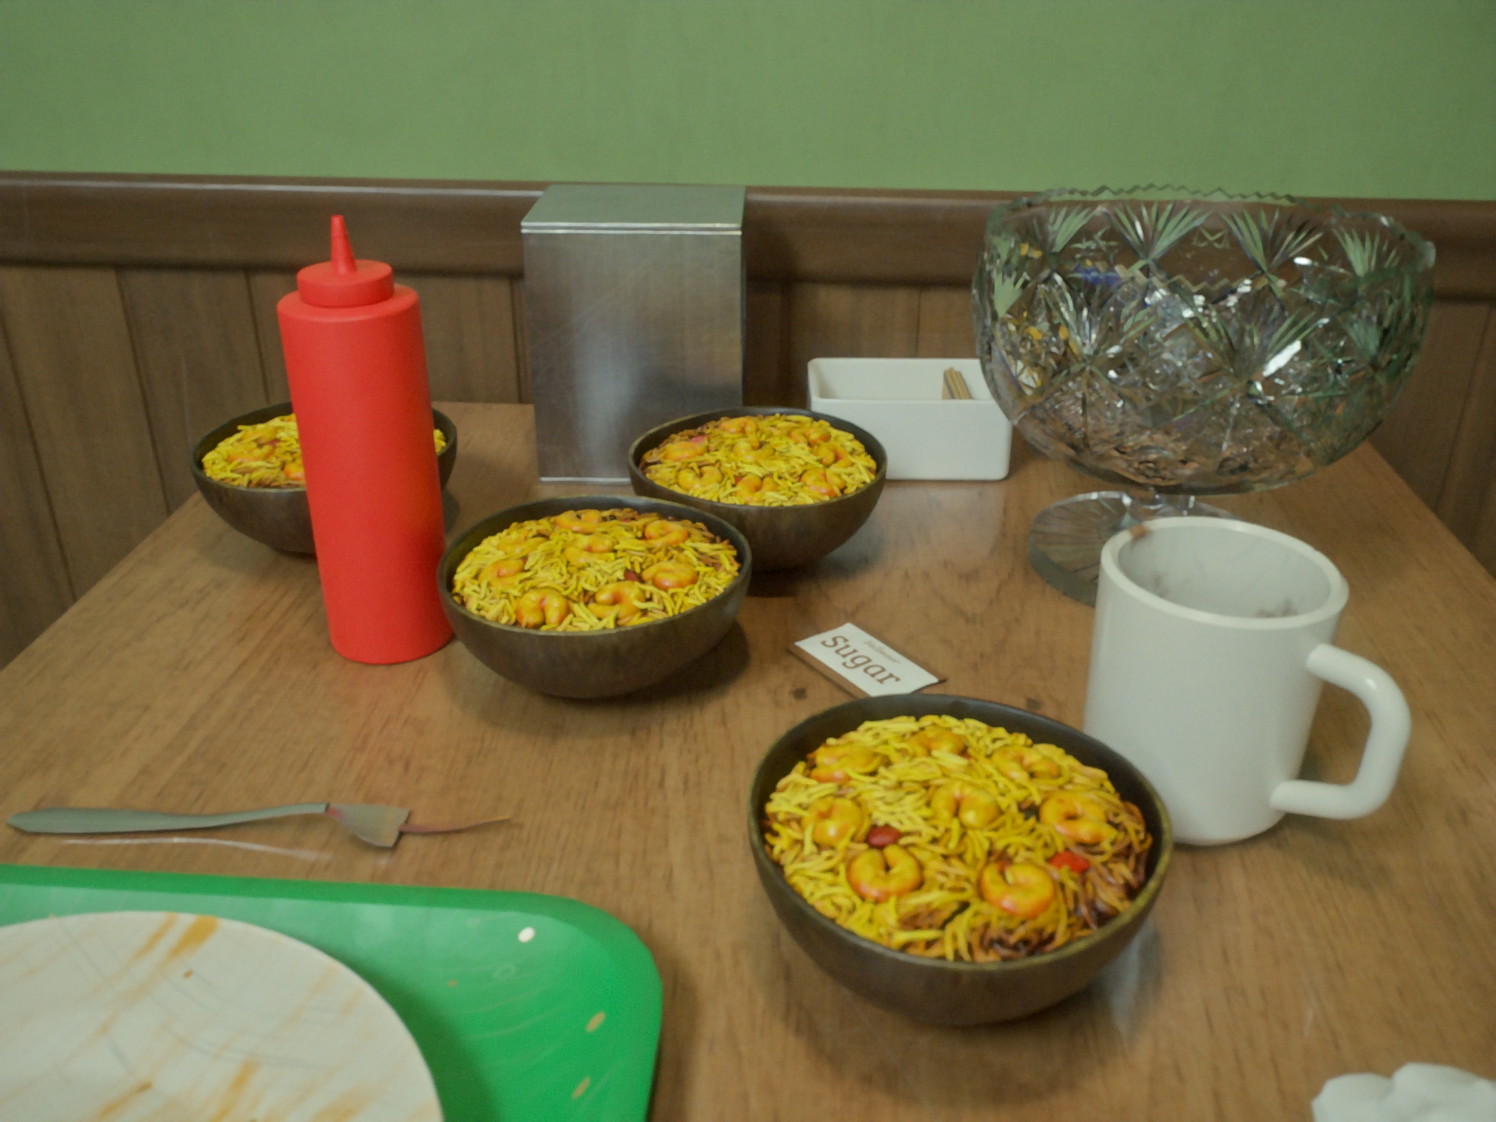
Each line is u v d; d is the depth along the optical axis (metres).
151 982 0.381
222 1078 0.356
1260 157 0.793
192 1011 0.372
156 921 0.400
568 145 0.819
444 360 0.884
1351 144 0.786
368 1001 0.372
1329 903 0.444
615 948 0.397
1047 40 0.772
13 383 0.914
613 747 0.522
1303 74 0.770
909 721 0.450
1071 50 0.773
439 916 0.411
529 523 0.588
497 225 0.828
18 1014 0.371
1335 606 0.432
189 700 0.550
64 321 0.891
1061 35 0.770
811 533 0.608
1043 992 0.353
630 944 0.398
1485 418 0.851
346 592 0.560
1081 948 0.349
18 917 0.417
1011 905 0.362
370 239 0.841
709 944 0.425
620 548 0.552
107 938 0.394
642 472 0.652
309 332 0.508
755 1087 0.374
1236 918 0.437
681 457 0.649
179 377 0.904
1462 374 0.839
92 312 0.886
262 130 0.828
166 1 0.797
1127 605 0.443
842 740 0.439
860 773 0.416
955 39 0.775
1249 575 0.489
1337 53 0.764
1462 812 0.488
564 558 0.546
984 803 0.396
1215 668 0.429
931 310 0.845
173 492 0.945
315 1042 0.361
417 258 0.845
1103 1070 0.381
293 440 0.656
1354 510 0.726
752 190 0.811
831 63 0.786
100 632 0.600
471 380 0.889
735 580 0.532
